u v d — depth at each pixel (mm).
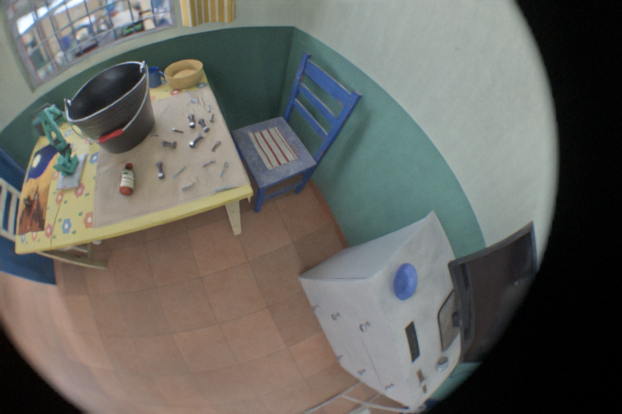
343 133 883
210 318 815
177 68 852
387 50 483
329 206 1189
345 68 721
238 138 1020
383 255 465
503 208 155
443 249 355
